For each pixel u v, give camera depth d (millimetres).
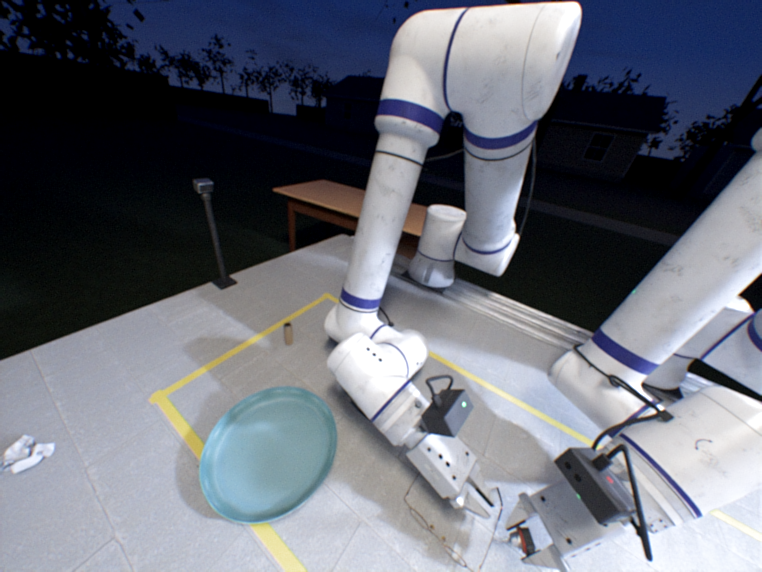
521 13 335
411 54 413
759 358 538
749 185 345
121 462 448
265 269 1038
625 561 421
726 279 360
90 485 416
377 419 481
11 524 366
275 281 977
